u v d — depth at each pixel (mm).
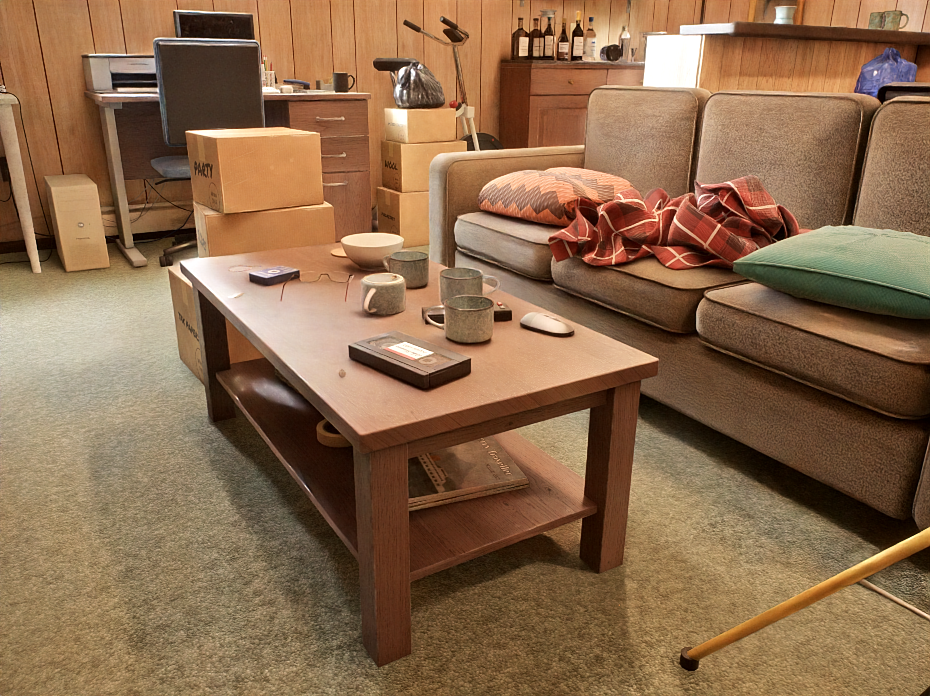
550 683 1142
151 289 3114
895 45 4195
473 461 1448
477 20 4618
